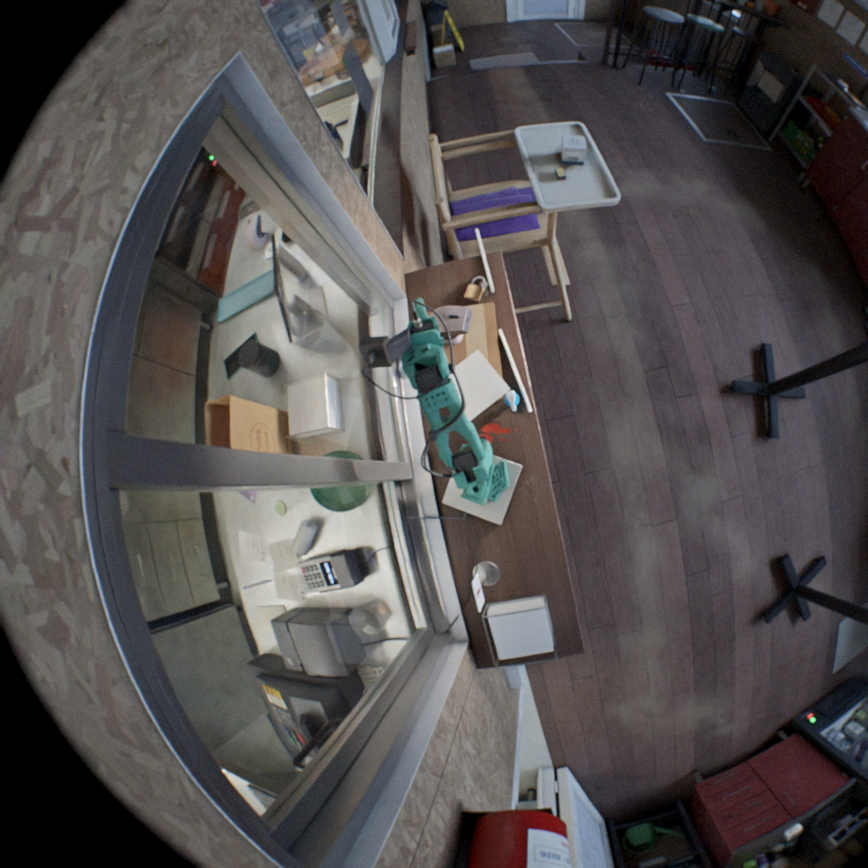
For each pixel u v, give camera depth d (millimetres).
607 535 1480
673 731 1249
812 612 1327
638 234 1735
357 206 563
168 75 77
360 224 575
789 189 1813
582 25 2905
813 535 1415
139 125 77
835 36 697
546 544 736
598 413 1575
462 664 605
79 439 74
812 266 1691
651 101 1981
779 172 1845
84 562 59
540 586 720
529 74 2070
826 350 1591
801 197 1801
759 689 1259
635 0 2506
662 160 1844
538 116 1943
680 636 1370
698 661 1335
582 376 1607
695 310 1649
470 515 737
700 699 1284
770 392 1492
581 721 1300
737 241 1723
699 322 1637
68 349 68
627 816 1092
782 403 1550
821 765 617
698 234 1732
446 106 2006
